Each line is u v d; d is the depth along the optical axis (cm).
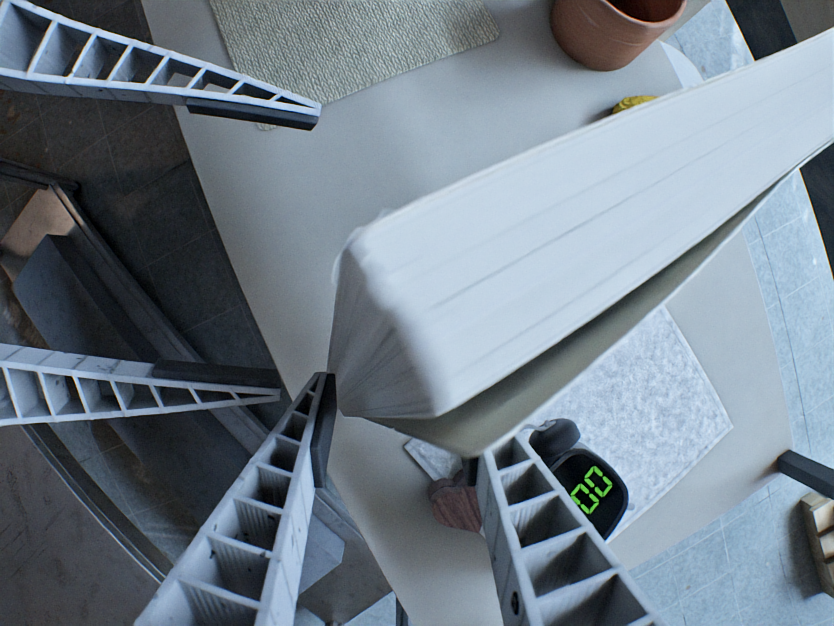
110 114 124.8
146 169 126.2
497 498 7.8
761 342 50.6
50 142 124.8
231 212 48.8
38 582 53.3
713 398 50.4
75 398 11.1
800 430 134.6
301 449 9.1
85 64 9.1
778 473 51.9
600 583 5.9
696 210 5.4
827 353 133.1
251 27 47.1
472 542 51.5
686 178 5.5
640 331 49.8
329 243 49.2
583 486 44.8
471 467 9.6
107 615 53.7
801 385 133.6
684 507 51.8
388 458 50.7
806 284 131.4
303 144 48.5
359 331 6.0
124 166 126.0
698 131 5.7
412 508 51.1
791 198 129.5
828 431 135.0
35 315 103.4
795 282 131.3
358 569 119.0
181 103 10.7
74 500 52.5
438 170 48.9
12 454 52.0
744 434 51.3
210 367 11.9
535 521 7.8
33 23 8.9
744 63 126.4
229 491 7.8
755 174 5.8
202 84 10.6
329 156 48.6
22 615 53.6
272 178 48.7
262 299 49.4
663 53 48.3
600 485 45.2
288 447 9.4
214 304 129.0
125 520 57.4
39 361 9.9
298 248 49.2
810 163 20.5
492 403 5.8
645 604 5.3
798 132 6.4
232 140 48.3
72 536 52.9
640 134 5.5
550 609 5.7
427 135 48.6
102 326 103.9
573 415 50.3
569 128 48.8
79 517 52.7
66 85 8.9
